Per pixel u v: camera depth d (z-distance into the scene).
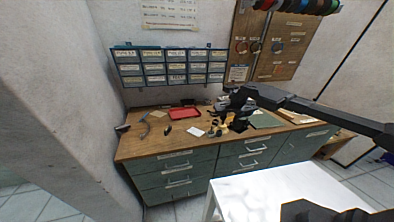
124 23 0.697
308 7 0.780
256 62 1.034
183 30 0.785
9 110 0.256
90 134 0.460
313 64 1.209
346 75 1.269
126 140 0.653
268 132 0.727
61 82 0.363
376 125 0.211
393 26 0.984
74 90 0.413
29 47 0.284
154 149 0.599
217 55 0.769
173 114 0.896
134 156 0.561
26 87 0.263
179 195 0.967
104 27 0.687
